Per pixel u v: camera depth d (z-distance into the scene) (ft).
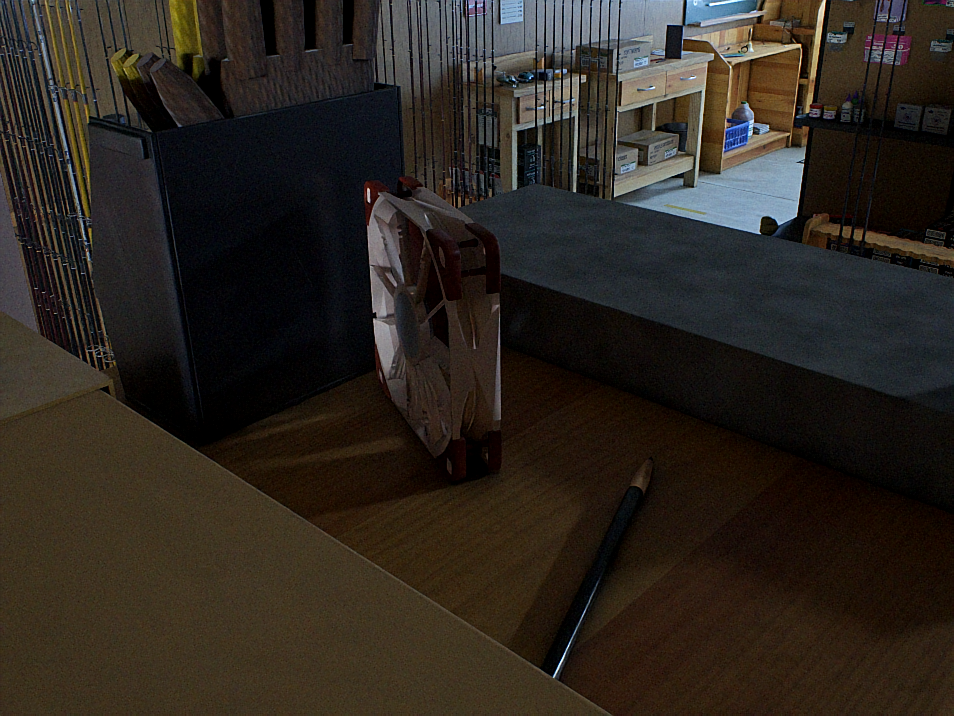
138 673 0.231
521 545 1.348
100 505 0.296
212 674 0.230
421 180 17.338
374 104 1.666
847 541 1.345
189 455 0.321
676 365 1.717
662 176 20.490
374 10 1.601
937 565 1.294
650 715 1.065
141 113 1.509
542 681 0.226
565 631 1.152
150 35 12.871
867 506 1.420
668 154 20.990
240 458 1.571
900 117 13.805
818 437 1.564
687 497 1.449
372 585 0.259
